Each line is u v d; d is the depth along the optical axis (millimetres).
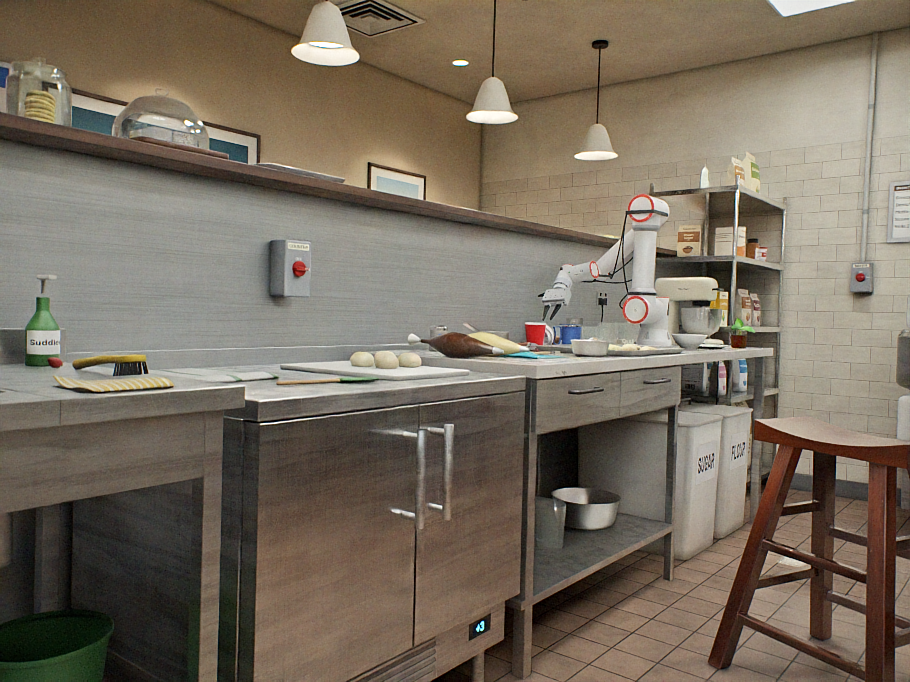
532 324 3164
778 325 4714
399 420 1690
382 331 2680
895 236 4356
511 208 5996
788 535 3695
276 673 1447
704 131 5037
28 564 1786
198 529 1346
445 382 1833
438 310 2920
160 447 1269
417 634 1768
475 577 1940
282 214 2315
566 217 5687
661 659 2322
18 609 1774
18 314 1745
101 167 1879
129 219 1939
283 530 1445
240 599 1435
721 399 4062
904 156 4338
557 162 5732
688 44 4628
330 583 1546
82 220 1848
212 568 1356
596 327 3937
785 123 4725
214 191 2128
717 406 3866
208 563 1349
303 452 1475
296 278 2272
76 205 1836
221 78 4255
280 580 1444
